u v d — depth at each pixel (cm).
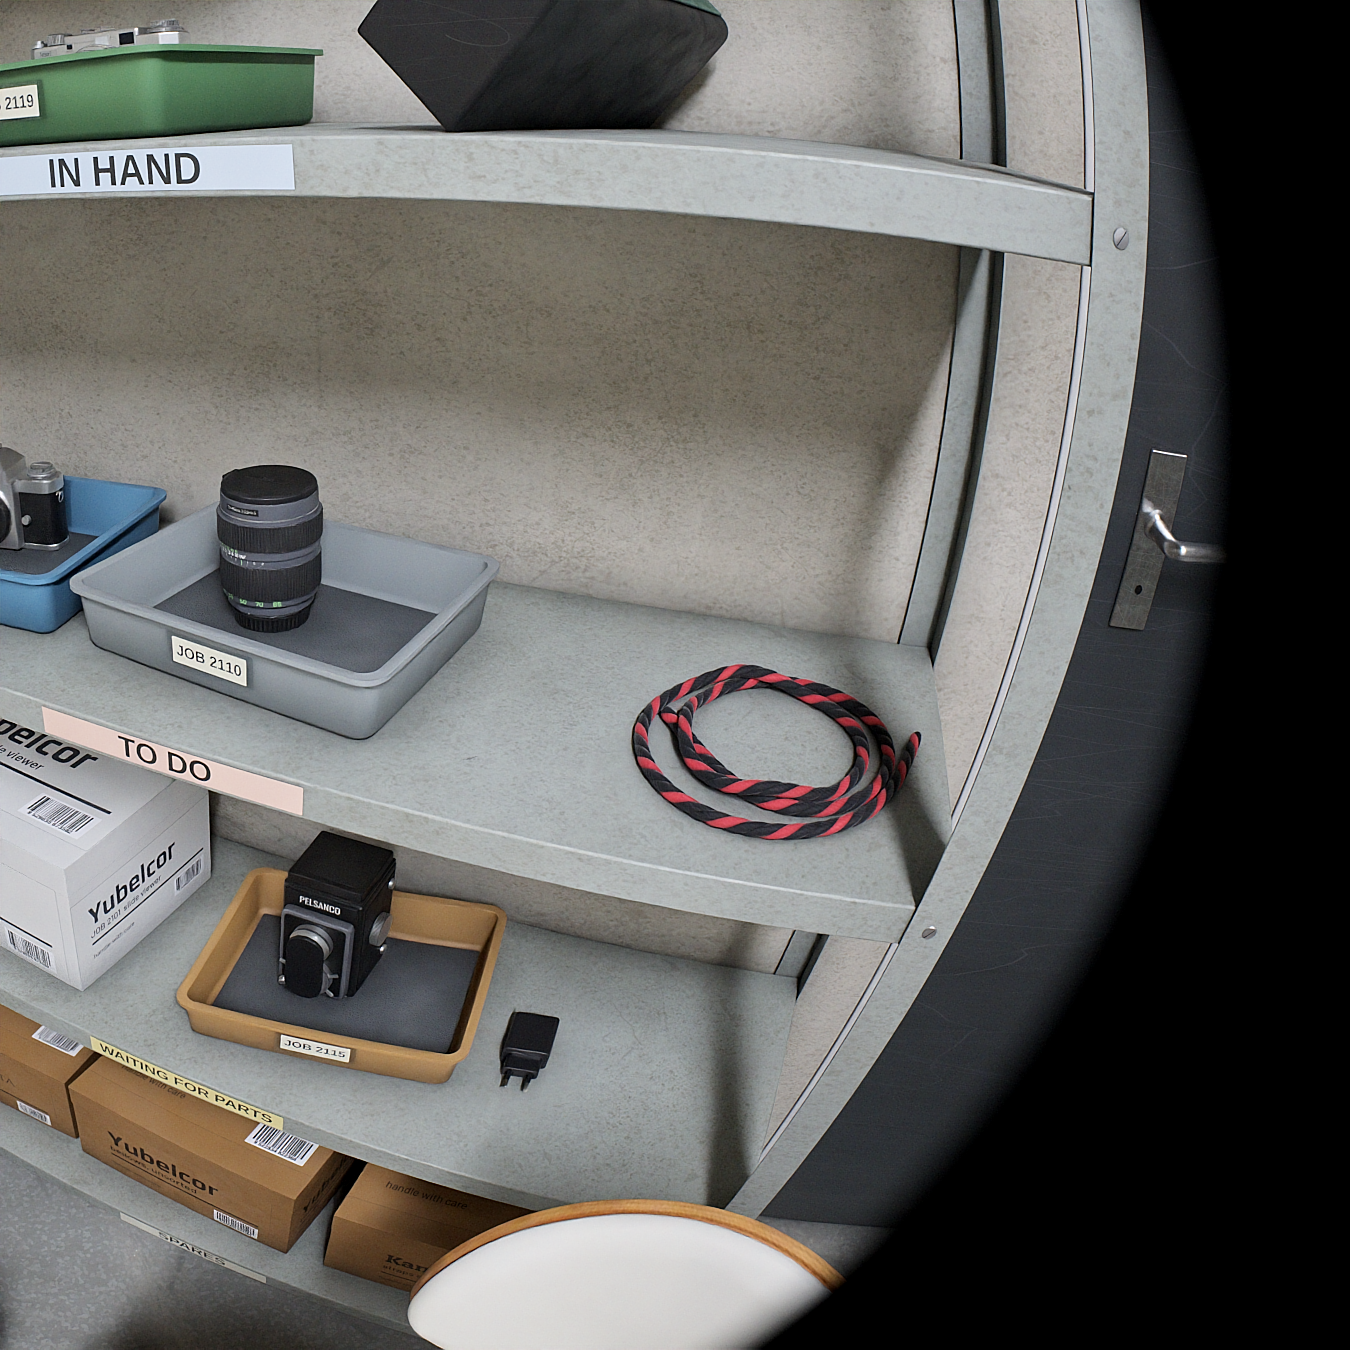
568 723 59.8
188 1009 77.7
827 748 50.7
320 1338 79.6
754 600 67.3
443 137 42.7
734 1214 33.4
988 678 54.8
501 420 77.0
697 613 70.6
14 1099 108.7
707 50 54.1
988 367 50.1
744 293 62.3
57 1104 103.3
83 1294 90.1
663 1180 53.4
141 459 99.8
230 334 89.7
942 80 47.8
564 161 39.7
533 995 77.6
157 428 97.5
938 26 46.7
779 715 55.3
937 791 43.3
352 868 80.1
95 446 102.7
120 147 53.0
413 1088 70.2
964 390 52.4
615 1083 65.0
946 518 55.2
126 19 85.9
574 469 74.3
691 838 46.8
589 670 65.2
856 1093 67.6
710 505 68.0
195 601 81.0
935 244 51.8
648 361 68.4
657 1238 34.6
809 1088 70.0
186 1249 88.4
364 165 45.4
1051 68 41.5
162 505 99.9
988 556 53.6
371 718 60.6
